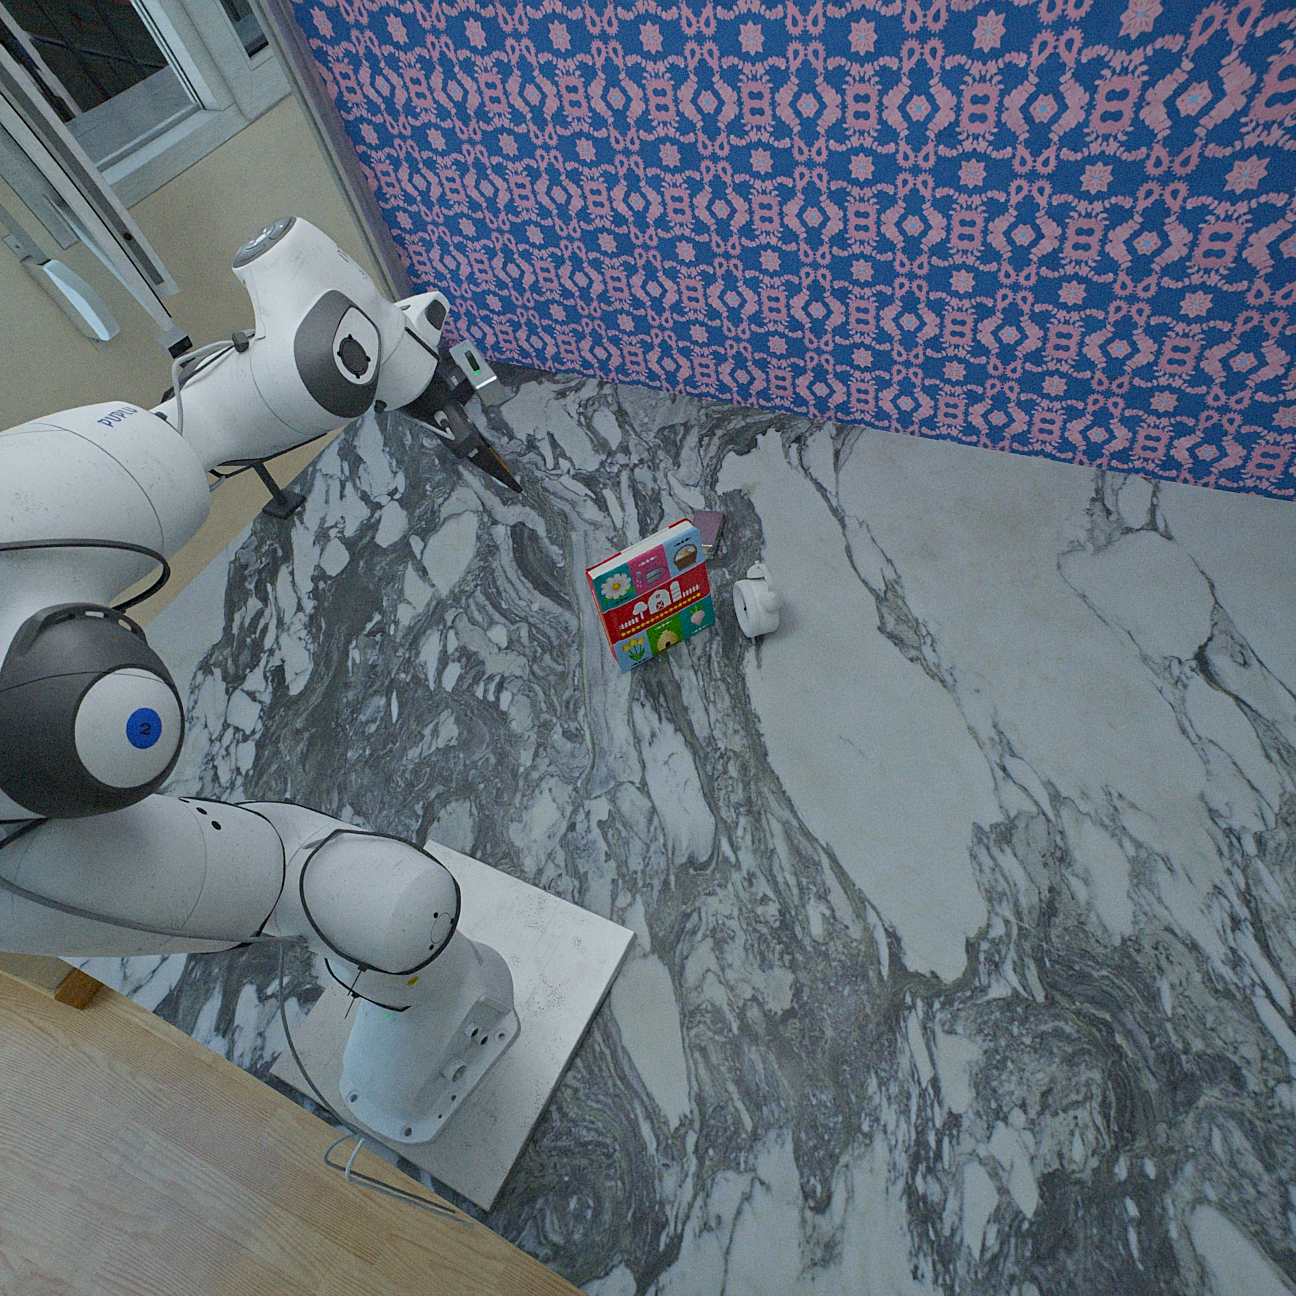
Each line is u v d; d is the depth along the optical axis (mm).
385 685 1426
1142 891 1045
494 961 1075
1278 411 1257
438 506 1667
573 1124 998
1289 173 1067
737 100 1268
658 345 1679
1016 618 1302
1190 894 1035
